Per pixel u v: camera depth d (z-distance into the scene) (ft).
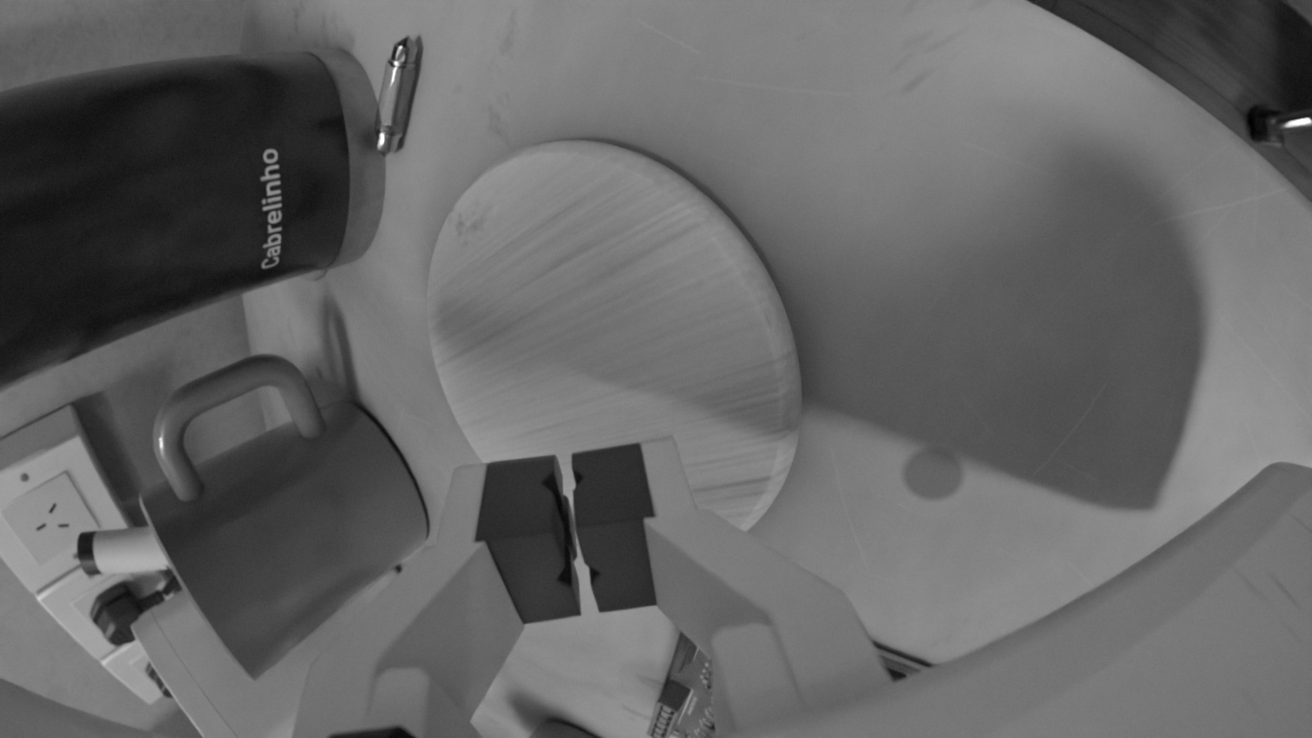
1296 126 1.153
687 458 0.333
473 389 0.411
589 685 0.598
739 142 0.280
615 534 0.191
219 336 0.761
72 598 0.456
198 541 0.350
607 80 0.299
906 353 0.281
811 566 0.363
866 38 0.230
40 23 0.219
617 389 0.338
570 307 0.332
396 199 0.428
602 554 0.195
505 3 0.309
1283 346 0.174
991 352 0.259
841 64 0.241
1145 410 0.226
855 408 0.306
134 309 0.254
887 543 0.328
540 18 0.302
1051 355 0.243
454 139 0.371
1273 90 1.322
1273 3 1.145
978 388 0.268
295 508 0.449
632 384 0.331
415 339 0.484
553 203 0.309
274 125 0.313
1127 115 0.186
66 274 0.182
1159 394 0.219
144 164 0.220
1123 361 0.225
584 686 0.606
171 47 0.435
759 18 0.248
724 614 0.167
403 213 0.429
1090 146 0.200
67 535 0.445
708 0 0.255
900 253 0.263
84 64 0.317
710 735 0.491
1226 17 1.326
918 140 0.239
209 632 0.468
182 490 0.360
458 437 0.507
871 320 0.283
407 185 0.414
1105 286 0.219
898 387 0.289
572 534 0.238
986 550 0.297
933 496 0.302
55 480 0.416
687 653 0.420
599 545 0.192
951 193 0.241
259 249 0.341
